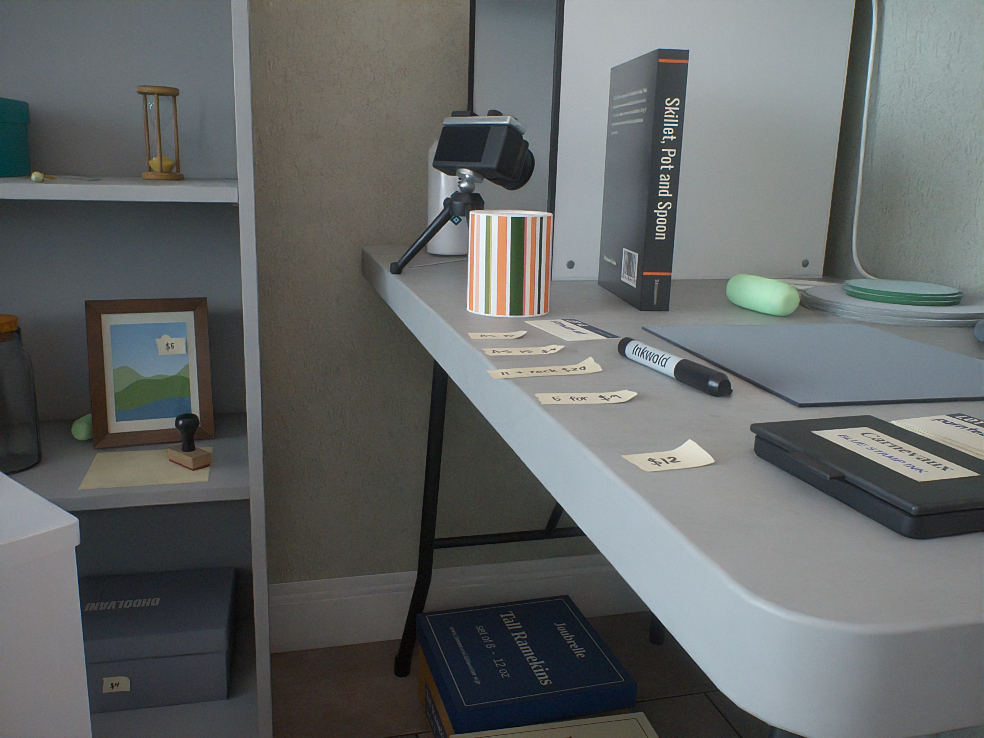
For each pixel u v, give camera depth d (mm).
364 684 1468
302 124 1366
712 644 317
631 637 1639
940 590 302
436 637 1338
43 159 1254
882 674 281
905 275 1083
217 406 1401
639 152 861
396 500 1557
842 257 1199
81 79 1242
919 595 298
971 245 981
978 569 319
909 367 634
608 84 1020
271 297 1416
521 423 546
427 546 1404
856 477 366
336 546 1548
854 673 280
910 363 647
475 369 660
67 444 1235
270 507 1499
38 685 687
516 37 1368
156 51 1259
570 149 1025
